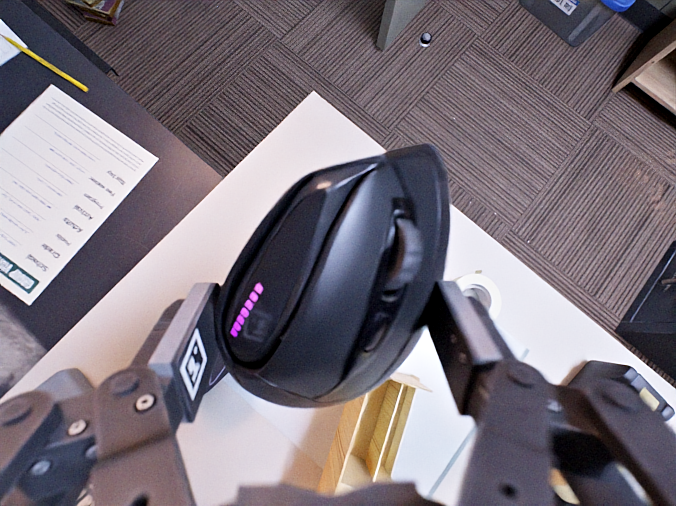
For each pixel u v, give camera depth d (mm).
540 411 72
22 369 495
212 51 1424
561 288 1342
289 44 1454
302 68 1438
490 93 1476
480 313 108
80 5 1345
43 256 525
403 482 62
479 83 1481
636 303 1328
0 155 547
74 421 74
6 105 563
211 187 561
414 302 107
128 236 539
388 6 1275
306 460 353
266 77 1419
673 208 1436
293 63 1439
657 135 1494
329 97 1422
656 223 1419
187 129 1357
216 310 107
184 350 88
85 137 562
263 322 96
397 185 92
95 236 535
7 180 541
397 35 1496
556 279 1348
